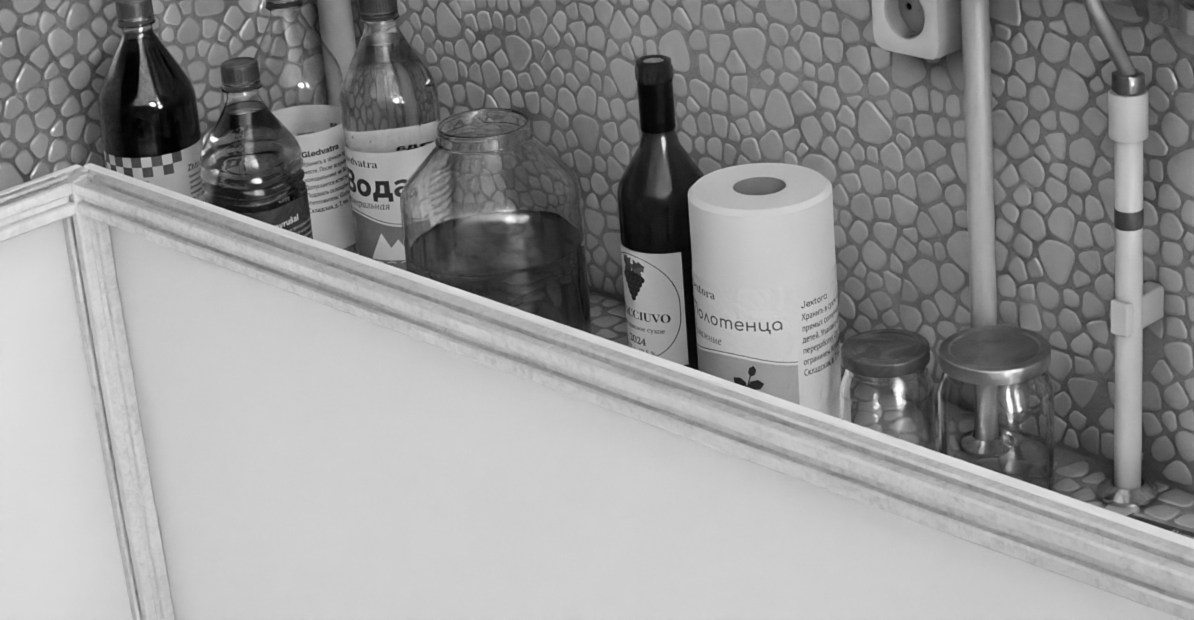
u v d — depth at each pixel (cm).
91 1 232.7
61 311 148.4
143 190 142.1
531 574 127.6
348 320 131.9
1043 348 190.2
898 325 210.8
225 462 146.2
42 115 232.0
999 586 103.7
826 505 109.8
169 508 153.1
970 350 191.1
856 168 208.4
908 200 205.2
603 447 119.8
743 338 196.4
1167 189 185.1
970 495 100.7
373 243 226.9
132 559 154.6
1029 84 191.7
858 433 106.8
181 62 241.5
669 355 210.4
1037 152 193.3
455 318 121.6
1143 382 193.1
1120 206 183.3
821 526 110.5
